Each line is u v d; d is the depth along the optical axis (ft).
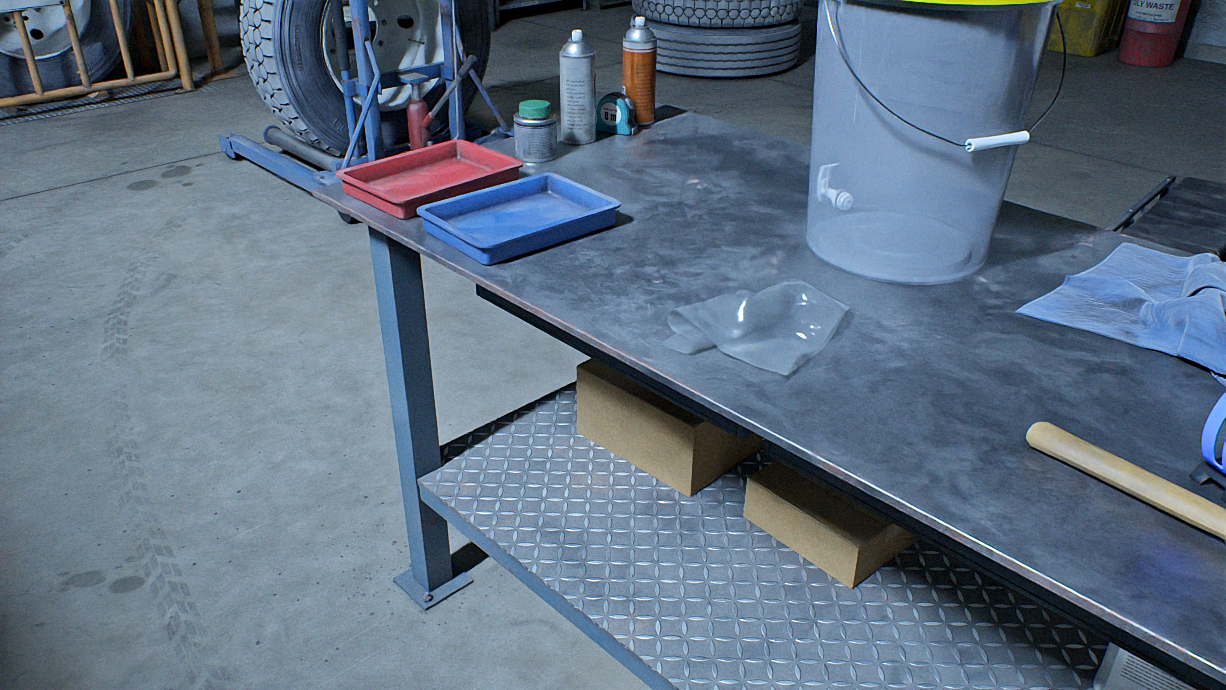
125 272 10.756
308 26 11.784
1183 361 3.637
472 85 13.776
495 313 9.967
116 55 16.944
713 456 5.830
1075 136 15.421
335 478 7.532
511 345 9.386
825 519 5.184
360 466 7.670
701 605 5.028
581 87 5.683
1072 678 4.627
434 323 9.767
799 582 5.181
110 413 8.300
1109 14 19.889
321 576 6.584
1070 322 3.888
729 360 3.617
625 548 5.406
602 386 6.016
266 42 11.588
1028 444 3.158
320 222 12.064
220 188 13.083
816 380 3.497
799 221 4.819
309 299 10.212
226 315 9.883
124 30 16.895
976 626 4.914
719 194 5.141
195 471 7.597
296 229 11.863
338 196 5.073
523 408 6.640
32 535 6.926
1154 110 16.766
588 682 5.811
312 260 11.073
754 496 5.509
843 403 3.365
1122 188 13.351
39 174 13.511
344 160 12.060
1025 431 3.223
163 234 11.696
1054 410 3.336
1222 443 3.171
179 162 13.998
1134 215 11.751
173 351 9.235
